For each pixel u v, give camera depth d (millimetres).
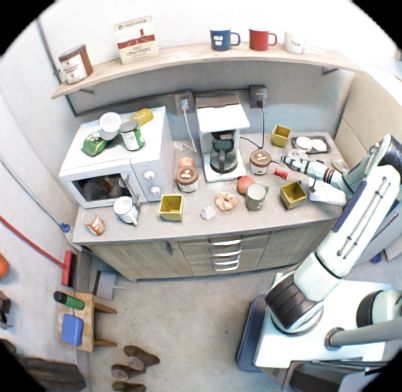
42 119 1009
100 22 645
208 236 946
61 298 989
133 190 947
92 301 1237
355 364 339
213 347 1399
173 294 1658
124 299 1647
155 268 1393
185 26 735
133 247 1104
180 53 740
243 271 1566
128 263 1306
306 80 964
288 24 709
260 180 1054
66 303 1033
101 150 852
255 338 1198
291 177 1050
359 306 564
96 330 1487
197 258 1270
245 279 1680
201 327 1496
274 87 1015
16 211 993
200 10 671
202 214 938
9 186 938
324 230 1110
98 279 1744
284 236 1112
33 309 957
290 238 1143
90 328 1120
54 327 1102
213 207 994
